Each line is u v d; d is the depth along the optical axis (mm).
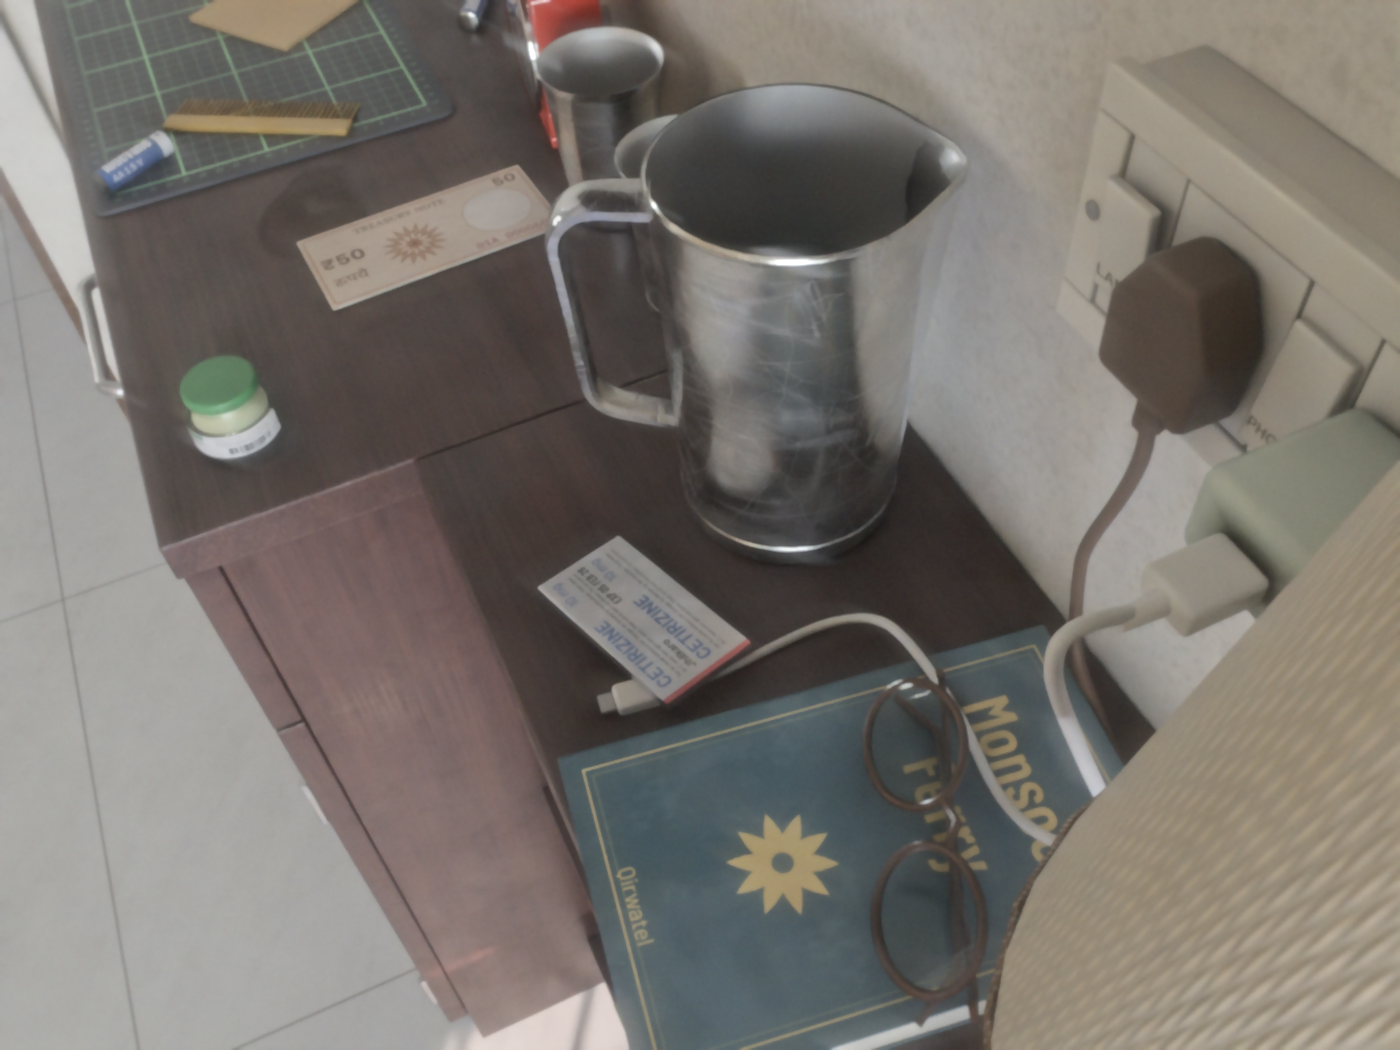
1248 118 315
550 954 1068
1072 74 397
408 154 761
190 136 780
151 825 1285
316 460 603
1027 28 410
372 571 649
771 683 512
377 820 812
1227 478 278
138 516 1553
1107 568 484
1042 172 431
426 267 688
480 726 787
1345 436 283
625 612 526
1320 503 272
